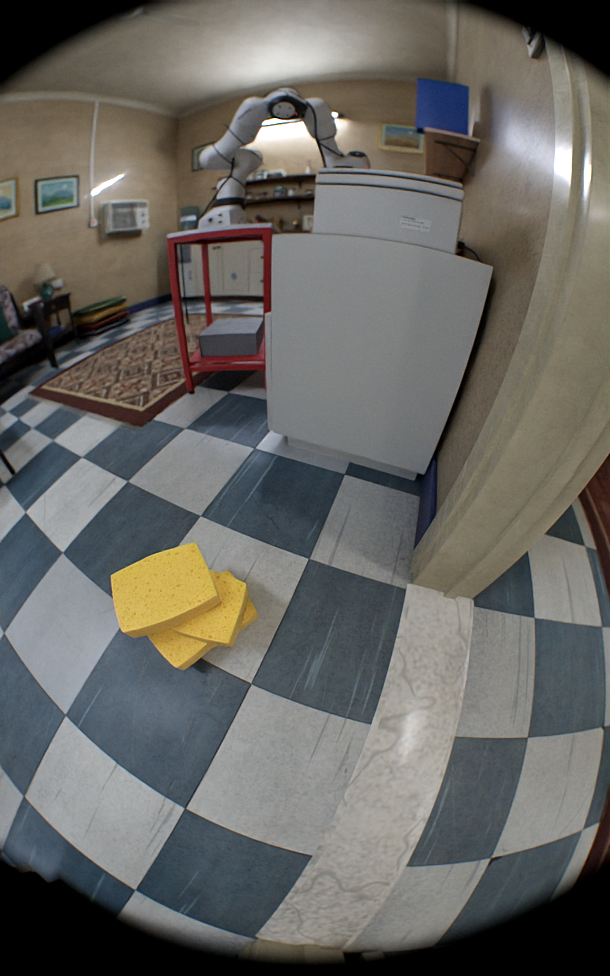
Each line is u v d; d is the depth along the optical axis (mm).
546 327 211
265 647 460
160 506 690
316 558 614
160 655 418
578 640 405
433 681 403
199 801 216
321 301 557
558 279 170
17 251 1079
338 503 737
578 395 213
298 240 474
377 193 401
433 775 258
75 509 647
